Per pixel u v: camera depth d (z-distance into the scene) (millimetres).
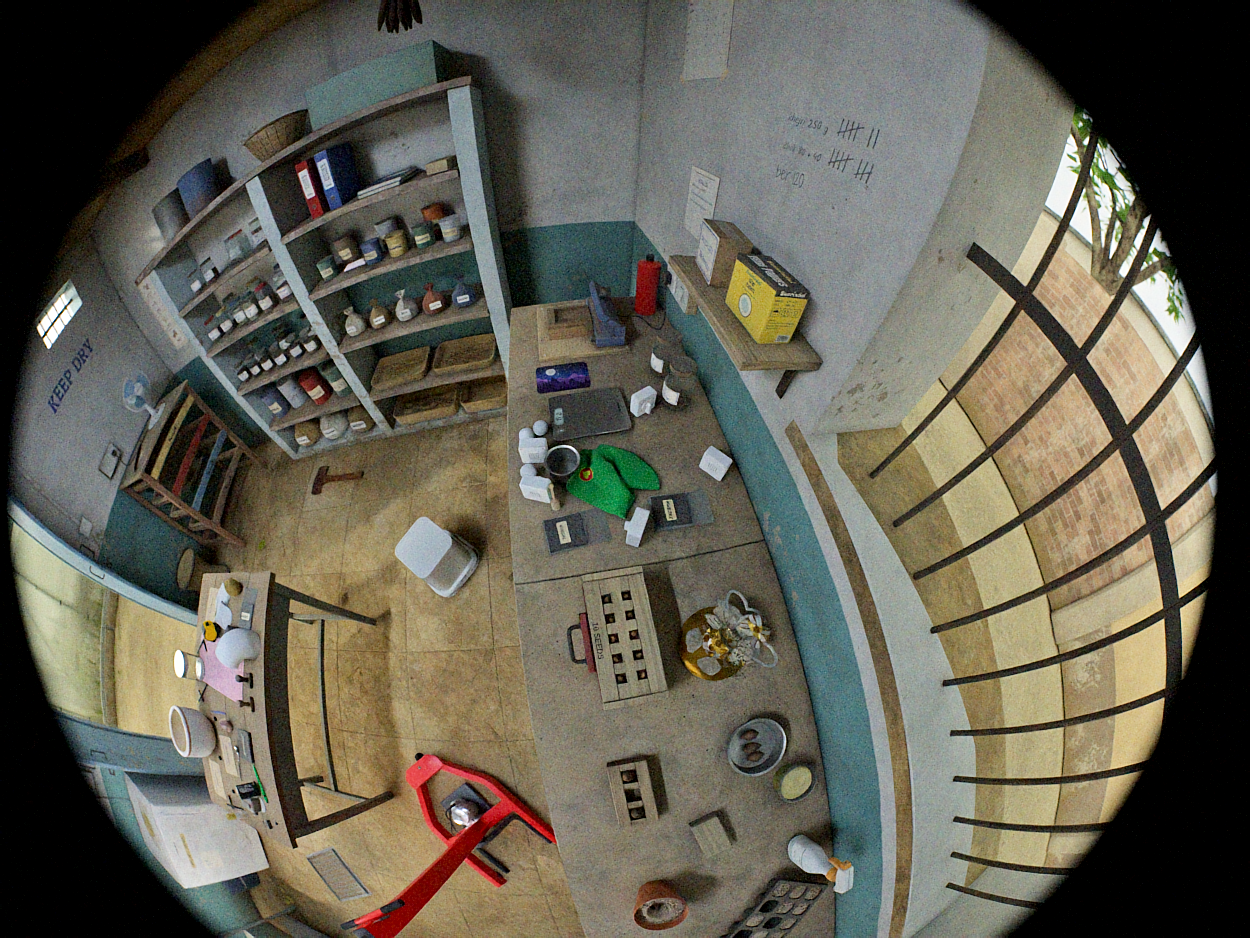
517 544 798
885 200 262
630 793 515
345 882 564
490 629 1462
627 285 1762
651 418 999
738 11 199
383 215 1072
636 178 1211
